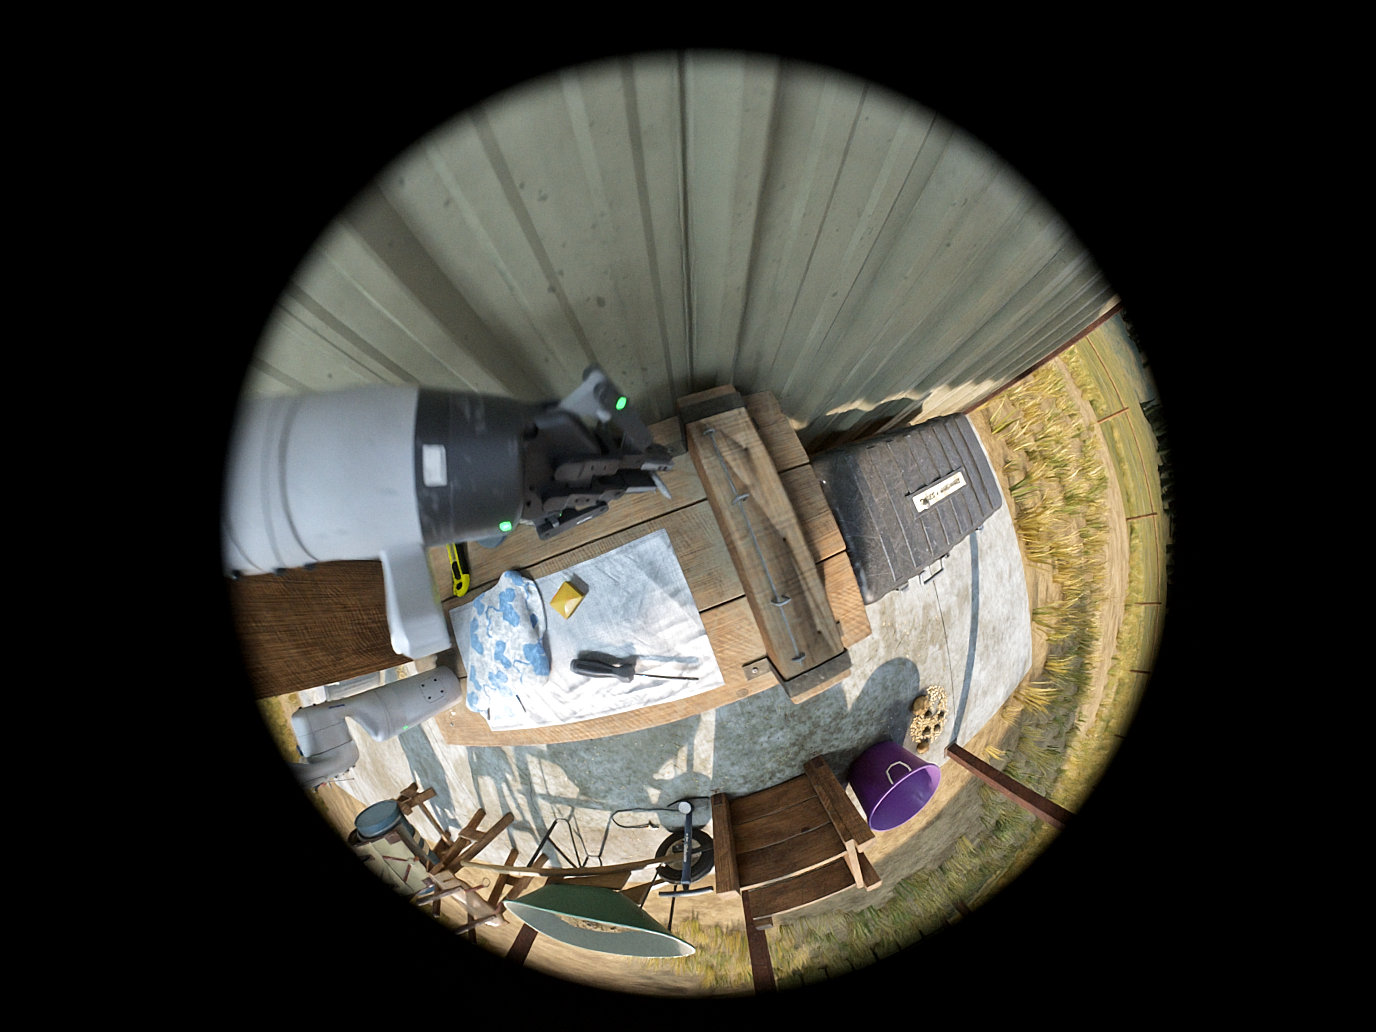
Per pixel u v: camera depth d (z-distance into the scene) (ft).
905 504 1.873
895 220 0.445
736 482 1.015
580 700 1.119
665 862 2.168
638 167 0.272
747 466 1.026
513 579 1.154
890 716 3.489
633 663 1.163
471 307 0.452
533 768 3.260
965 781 2.892
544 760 3.317
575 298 0.620
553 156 0.175
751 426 1.057
